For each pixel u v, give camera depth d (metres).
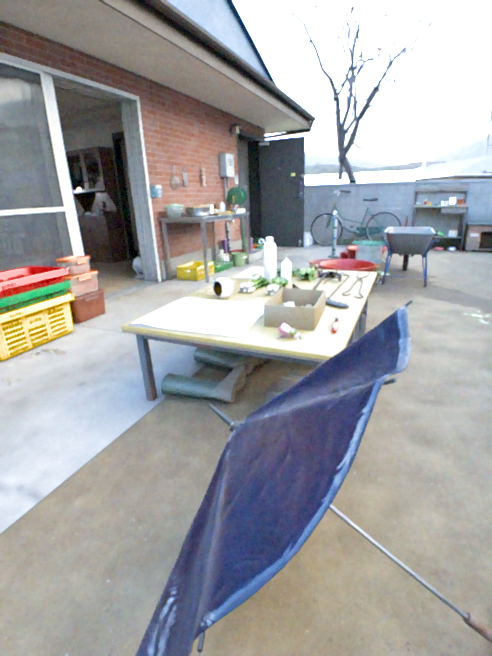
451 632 0.735
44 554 0.956
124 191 5.873
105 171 5.550
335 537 0.987
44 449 1.387
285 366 2.037
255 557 0.403
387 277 4.144
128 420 1.568
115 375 1.991
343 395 0.475
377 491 1.138
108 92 3.335
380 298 3.303
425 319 2.708
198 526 0.654
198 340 1.402
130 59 3.161
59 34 2.575
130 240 6.151
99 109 4.637
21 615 0.796
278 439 0.577
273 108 5.199
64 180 2.995
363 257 4.452
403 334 0.634
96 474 1.257
